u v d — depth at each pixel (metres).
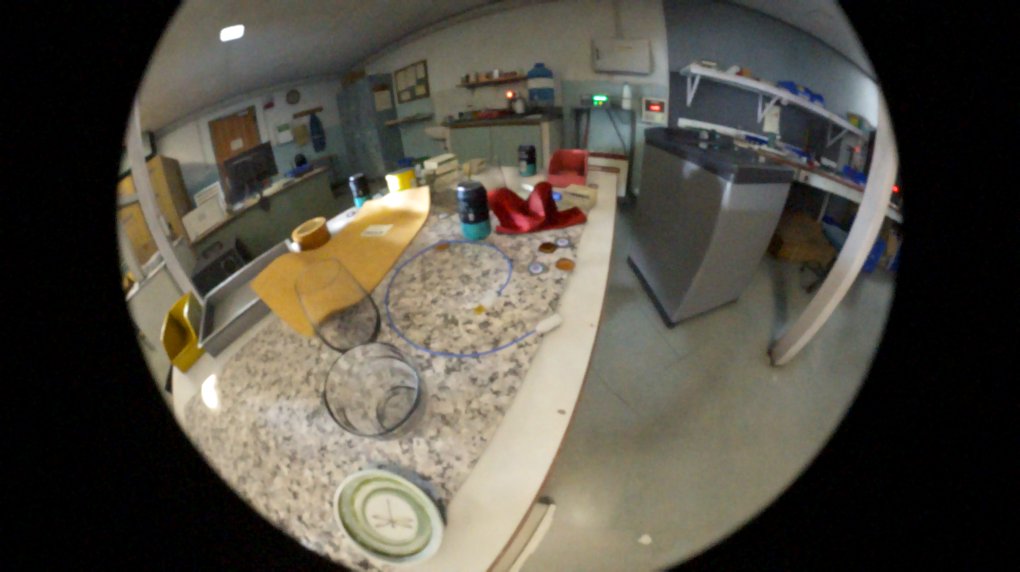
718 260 0.691
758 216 0.601
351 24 1.578
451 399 0.174
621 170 2.044
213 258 0.560
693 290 0.762
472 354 0.221
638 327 0.962
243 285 0.284
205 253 0.548
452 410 0.163
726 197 0.567
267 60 1.306
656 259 1.058
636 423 0.546
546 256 0.374
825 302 0.264
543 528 0.065
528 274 0.339
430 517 0.058
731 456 0.234
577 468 0.438
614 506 0.263
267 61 1.326
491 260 0.376
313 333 0.205
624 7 1.446
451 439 0.136
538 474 0.105
